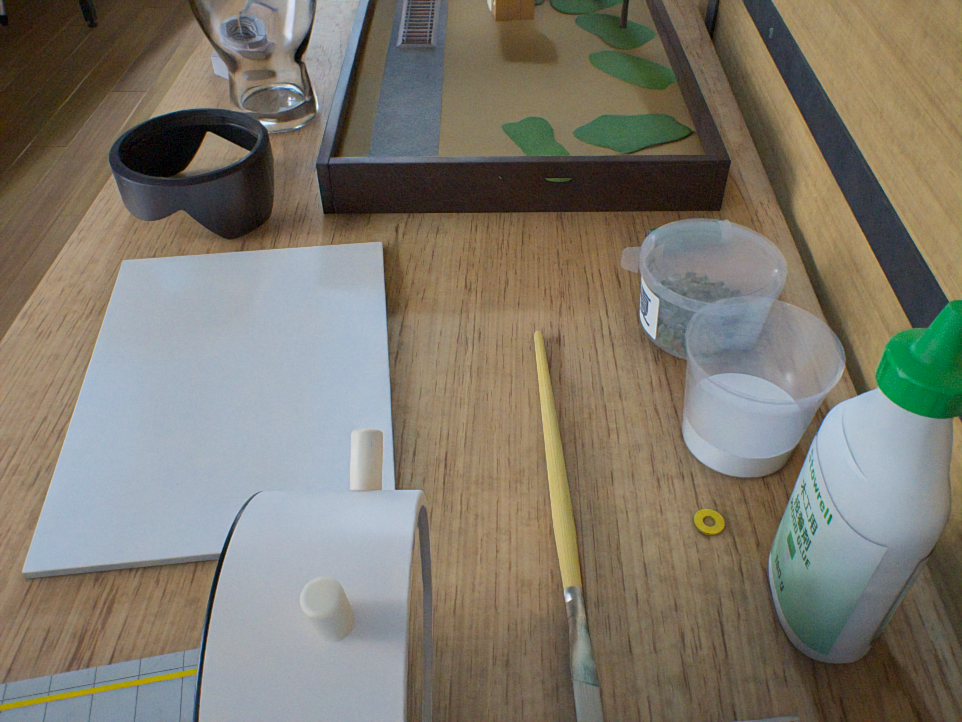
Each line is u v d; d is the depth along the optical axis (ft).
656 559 1.130
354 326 1.455
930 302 1.169
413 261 1.619
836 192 1.533
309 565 0.707
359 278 1.553
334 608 0.618
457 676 1.012
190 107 2.087
